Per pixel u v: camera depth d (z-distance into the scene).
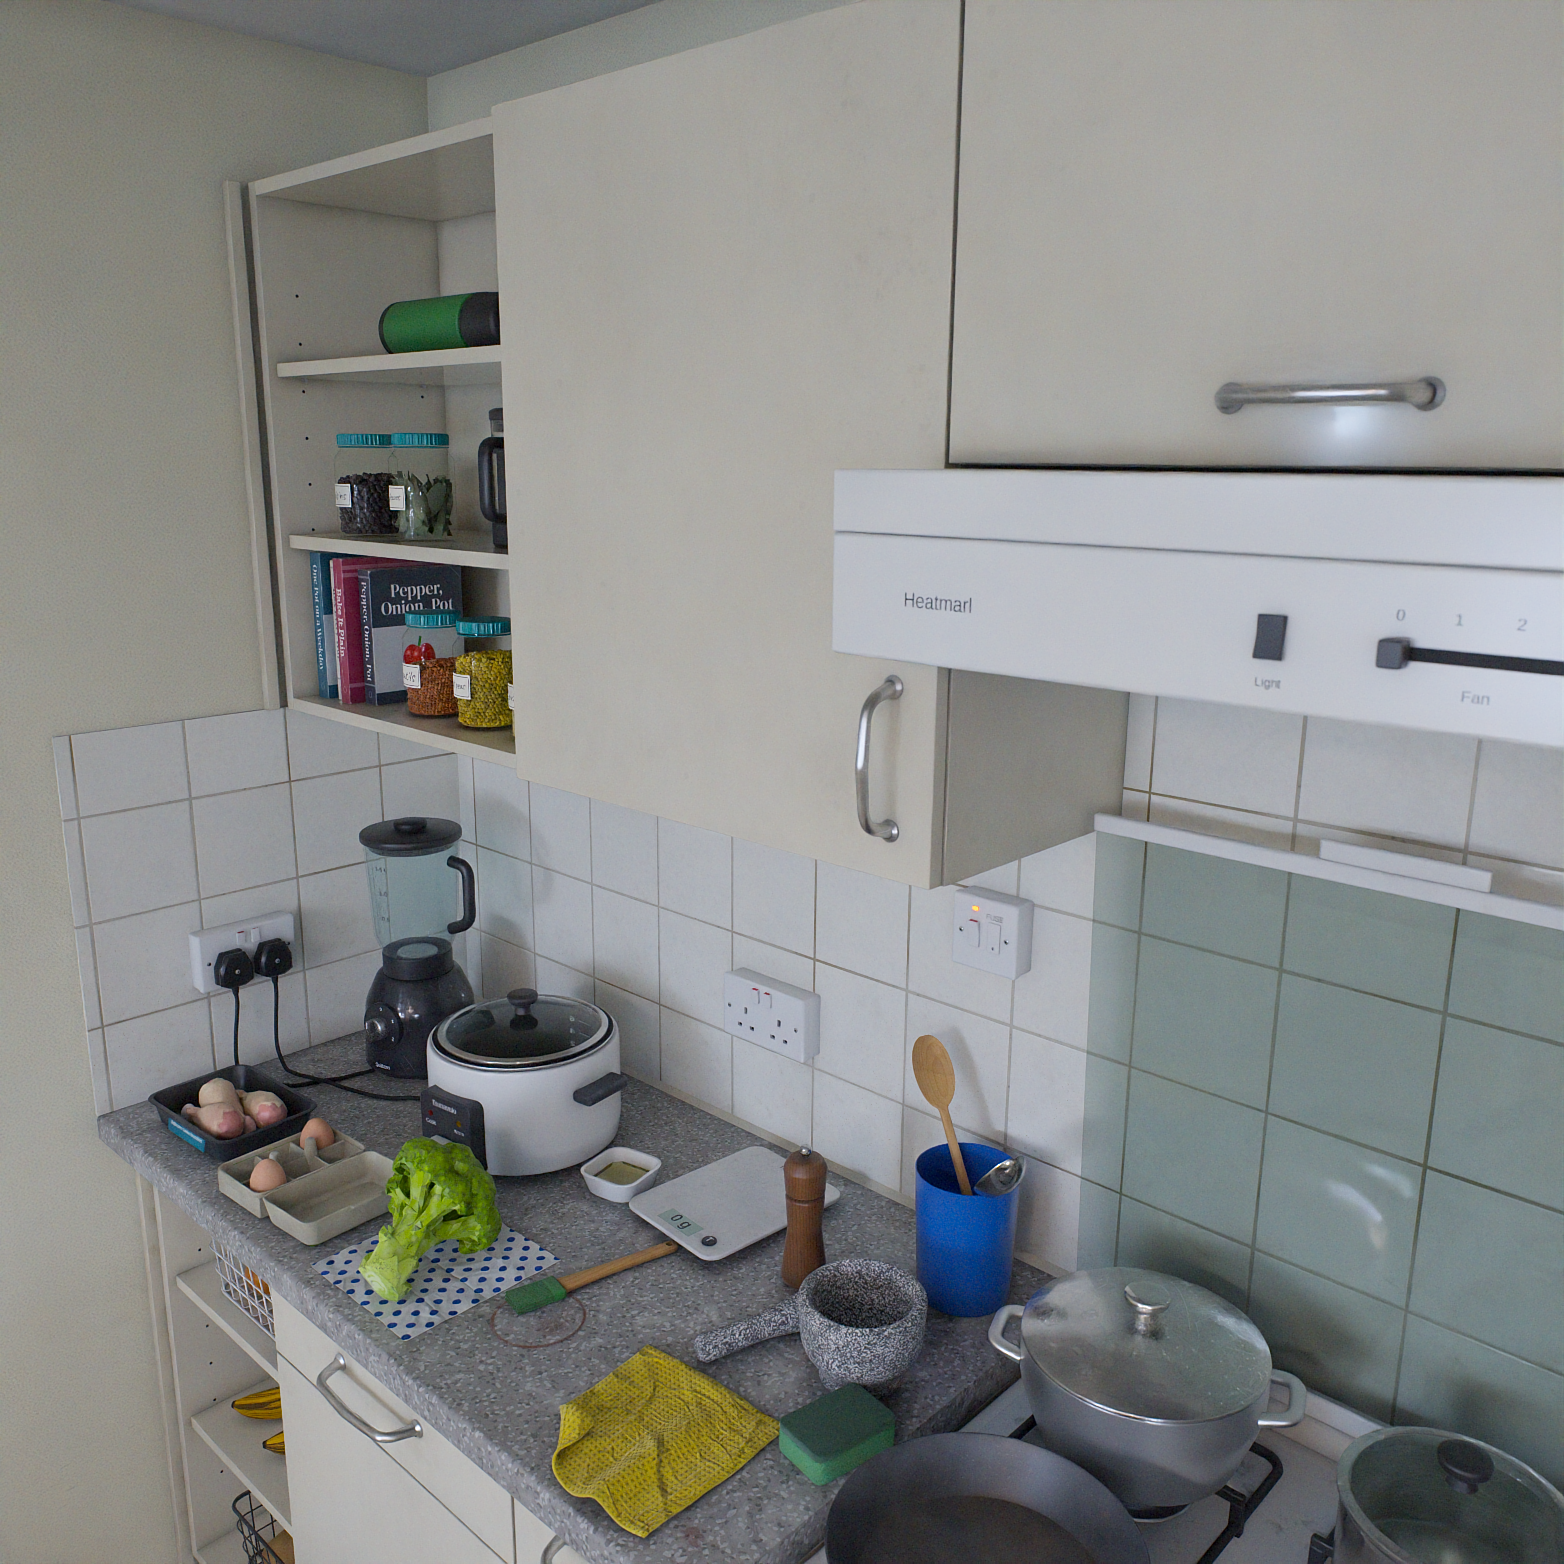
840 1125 1.754
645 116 1.252
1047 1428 1.221
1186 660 0.820
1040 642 0.888
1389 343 0.843
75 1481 1.962
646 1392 1.340
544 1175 1.748
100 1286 1.942
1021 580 0.891
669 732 1.367
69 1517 1.964
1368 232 0.841
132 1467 2.024
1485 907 1.100
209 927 1.967
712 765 1.331
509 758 1.619
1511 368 0.799
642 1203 1.651
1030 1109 1.538
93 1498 1.987
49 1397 1.914
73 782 1.796
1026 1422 1.333
